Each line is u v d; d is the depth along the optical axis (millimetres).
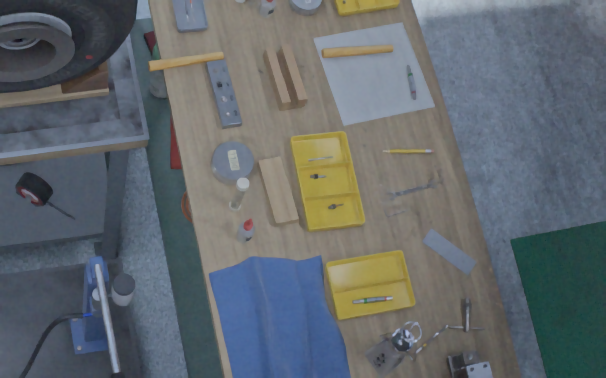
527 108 3191
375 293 1994
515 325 2887
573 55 3284
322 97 2173
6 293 2407
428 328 1970
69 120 2213
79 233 2743
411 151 2122
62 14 1937
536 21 3332
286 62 2168
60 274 2433
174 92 2162
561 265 2965
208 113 2145
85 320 2218
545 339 2865
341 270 2012
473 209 2080
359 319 1973
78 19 1956
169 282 2905
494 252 2981
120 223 2973
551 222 3029
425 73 2209
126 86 2253
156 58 2728
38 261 2914
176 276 2684
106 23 1977
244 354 1934
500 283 2941
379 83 2193
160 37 2215
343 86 2186
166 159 2822
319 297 1972
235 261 2013
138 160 3057
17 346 2355
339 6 2246
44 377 2328
